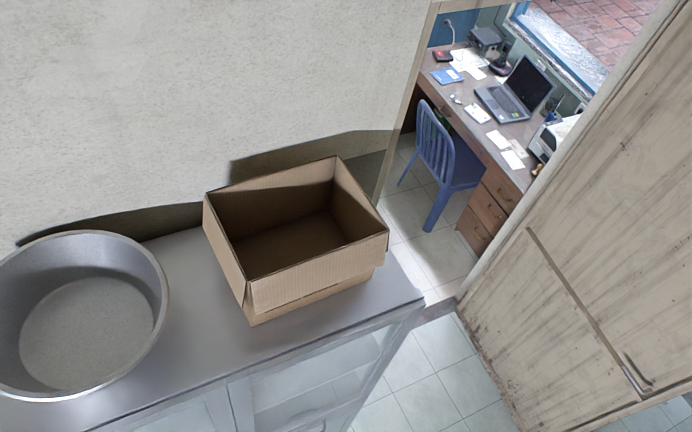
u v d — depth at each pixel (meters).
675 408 2.863
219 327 1.015
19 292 0.938
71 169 0.871
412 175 3.608
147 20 0.717
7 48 0.662
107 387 0.916
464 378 2.777
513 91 3.015
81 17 0.672
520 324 2.451
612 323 1.889
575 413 2.219
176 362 0.962
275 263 1.115
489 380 2.792
